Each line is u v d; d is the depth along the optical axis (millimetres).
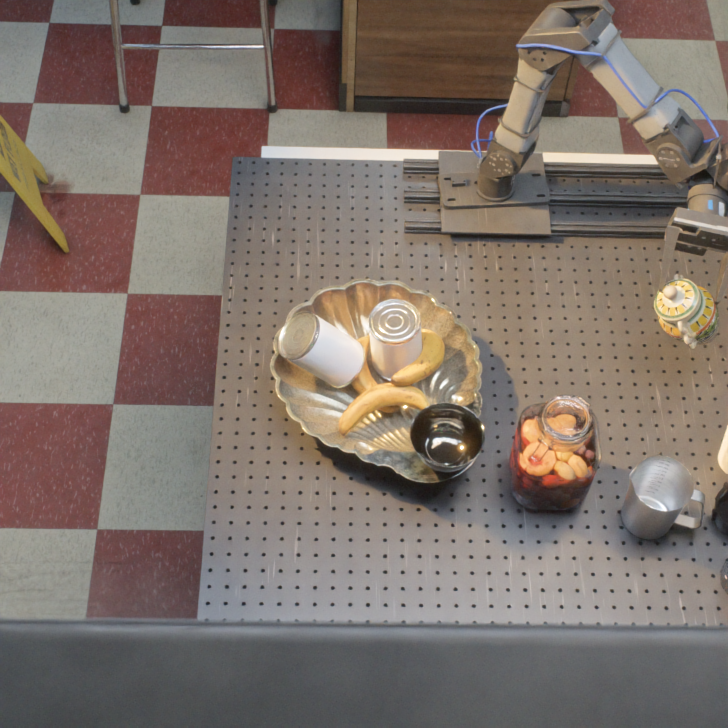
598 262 2163
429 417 1845
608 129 3309
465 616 1798
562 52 1835
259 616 1786
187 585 2558
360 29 3073
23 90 3304
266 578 1818
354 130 3271
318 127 3272
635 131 3309
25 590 2538
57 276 2974
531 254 2167
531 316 2094
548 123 3312
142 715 688
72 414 2768
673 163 1884
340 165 2263
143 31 3444
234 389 1993
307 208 2204
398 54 3141
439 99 3282
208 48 3131
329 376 1931
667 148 1869
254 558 1834
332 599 1804
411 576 1828
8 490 2660
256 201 2209
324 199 2217
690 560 1860
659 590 1832
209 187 3145
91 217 3077
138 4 3503
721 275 1885
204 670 703
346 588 1814
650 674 712
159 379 2827
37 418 2759
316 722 690
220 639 714
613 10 1835
